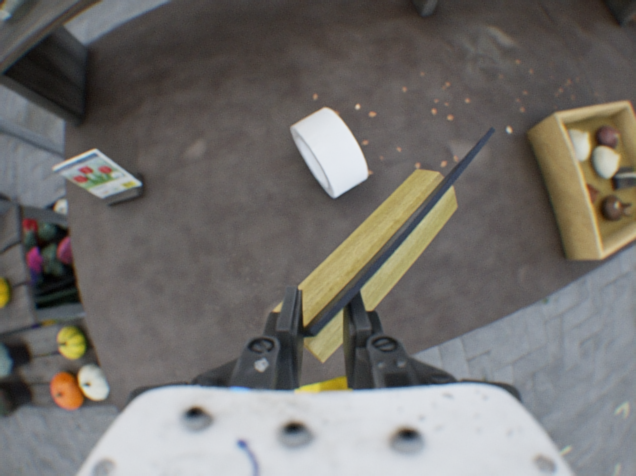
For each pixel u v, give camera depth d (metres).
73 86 0.427
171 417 0.054
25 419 1.135
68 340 0.664
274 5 0.468
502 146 0.438
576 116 0.369
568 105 0.443
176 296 0.429
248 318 0.425
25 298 0.494
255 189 0.439
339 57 0.455
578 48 0.455
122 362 0.421
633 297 1.132
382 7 0.464
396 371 0.081
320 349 0.165
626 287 1.139
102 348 0.424
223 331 0.424
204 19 0.469
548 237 0.425
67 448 1.127
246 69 0.457
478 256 0.425
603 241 0.382
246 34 0.463
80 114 0.448
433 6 0.435
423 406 0.058
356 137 0.443
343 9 0.464
